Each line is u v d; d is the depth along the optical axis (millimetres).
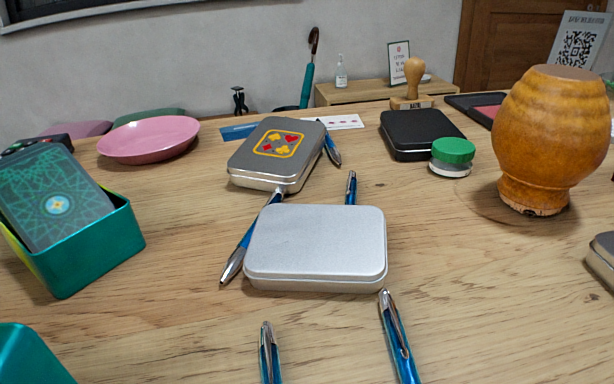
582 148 255
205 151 450
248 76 1875
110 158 418
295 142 388
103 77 1696
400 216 324
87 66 1648
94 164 434
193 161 428
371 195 355
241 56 1811
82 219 275
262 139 392
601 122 252
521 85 277
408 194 354
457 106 546
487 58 2143
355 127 498
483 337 218
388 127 440
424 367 203
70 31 1542
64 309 242
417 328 226
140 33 1634
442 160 371
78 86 1685
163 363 209
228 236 307
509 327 223
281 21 1764
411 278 261
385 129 455
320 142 401
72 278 250
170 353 214
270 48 1824
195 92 1853
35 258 226
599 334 214
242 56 1812
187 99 1863
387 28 1903
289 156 368
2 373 117
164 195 366
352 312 237
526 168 281
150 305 246
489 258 276
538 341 213
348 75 1998
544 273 260
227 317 237
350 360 209
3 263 283
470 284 255
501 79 2237
